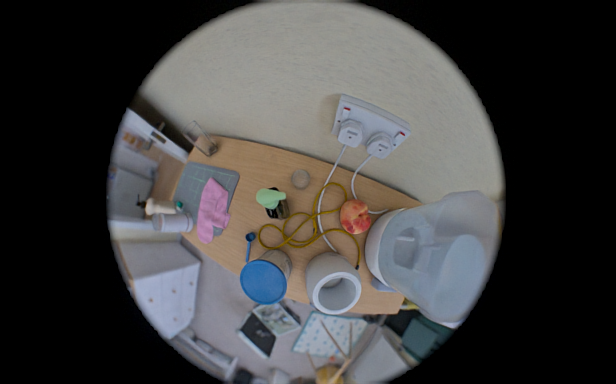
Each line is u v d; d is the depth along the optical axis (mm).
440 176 221
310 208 357
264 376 605
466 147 107
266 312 882
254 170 384
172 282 571
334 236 339
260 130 361
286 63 135
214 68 139
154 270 434
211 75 156
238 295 990
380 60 88
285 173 381
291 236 326
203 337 741
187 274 776
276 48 108
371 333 854
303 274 313
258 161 391
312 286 204
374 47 74
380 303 282
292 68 144
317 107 220
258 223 346
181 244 1088
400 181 346
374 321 756
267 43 99
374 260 255
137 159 893
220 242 329
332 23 59
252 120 317
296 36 86
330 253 288
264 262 207
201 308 892
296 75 157
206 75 154
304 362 744
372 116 162
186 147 838
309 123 275
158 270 469
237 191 367
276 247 322
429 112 115
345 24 56
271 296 192
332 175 380
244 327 653
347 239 337
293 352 800
